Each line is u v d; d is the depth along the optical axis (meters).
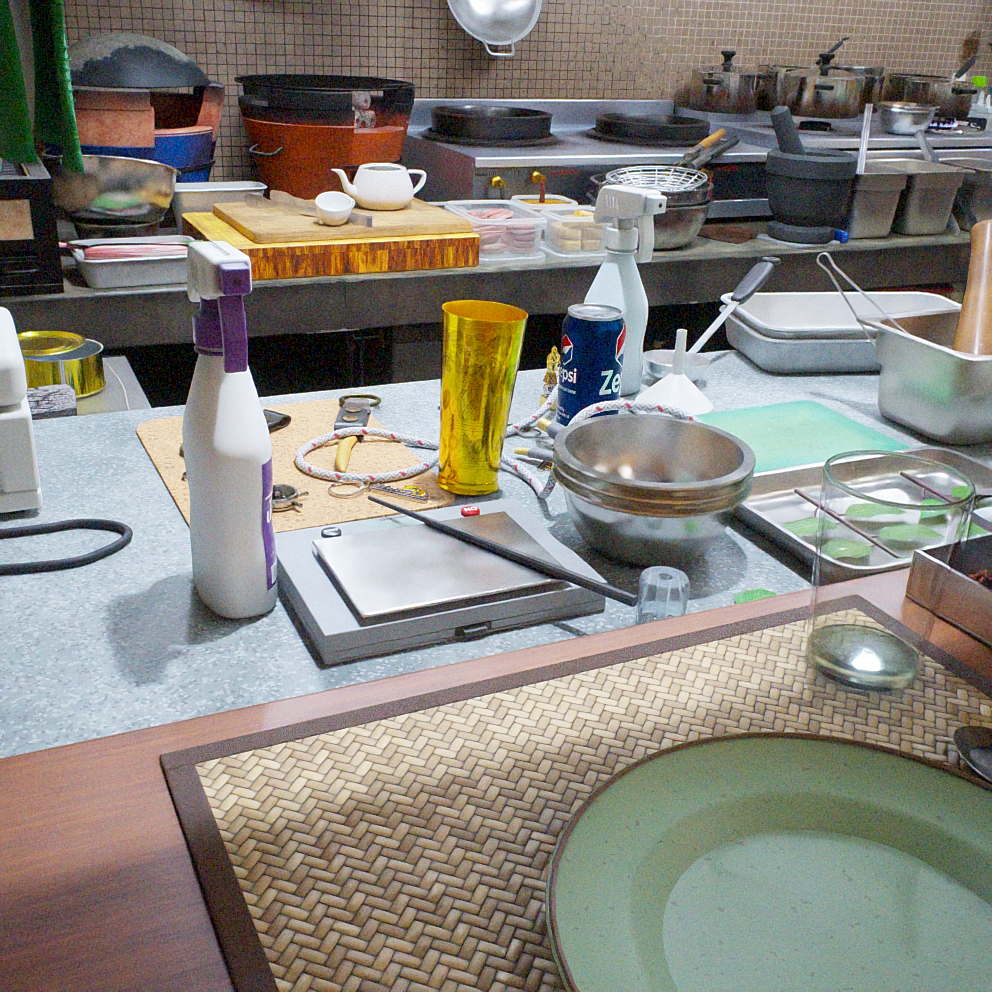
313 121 2.492
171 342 2.049
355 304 2.168
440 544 0.794
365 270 2.185
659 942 0.420
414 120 2.950
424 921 0.435
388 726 0.549
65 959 0.414
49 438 1.025
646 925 0.423
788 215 2.617
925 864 0.467
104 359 1.566
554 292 2.342
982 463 0.998
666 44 3.205
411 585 0.737
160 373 2.808
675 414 0.909
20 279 1.921
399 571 0.755
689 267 2.459
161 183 2.146
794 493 0.971
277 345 3.034
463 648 0.726
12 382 0.833
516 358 0.909
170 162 2.413
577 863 0.437
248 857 0.462
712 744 0.508
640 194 1.105
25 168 1.982
